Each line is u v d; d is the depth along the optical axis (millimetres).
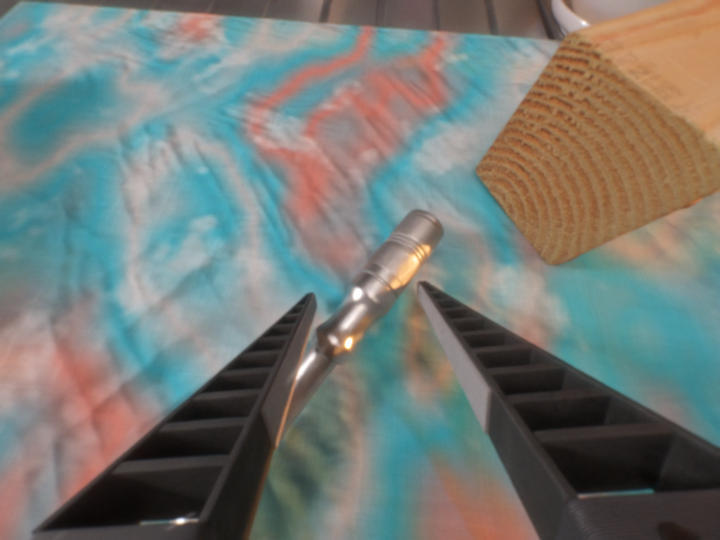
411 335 147
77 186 181
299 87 226
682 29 109
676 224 179
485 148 203
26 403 130
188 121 208
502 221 177
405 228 144
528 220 164
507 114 218
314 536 113
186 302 152
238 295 154
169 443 65
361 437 128
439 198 184
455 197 184
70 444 124
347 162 195
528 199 158
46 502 116
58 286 154
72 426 127
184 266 160
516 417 55
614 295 158
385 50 249
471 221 177
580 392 60
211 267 160
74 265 159
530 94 133
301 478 121
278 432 74
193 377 136
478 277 161
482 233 173
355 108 217
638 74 98
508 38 261
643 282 162
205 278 157
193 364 139
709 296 159
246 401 73
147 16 263
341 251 166
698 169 91
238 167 191
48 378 135
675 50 104
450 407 133
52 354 139
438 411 133
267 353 91
